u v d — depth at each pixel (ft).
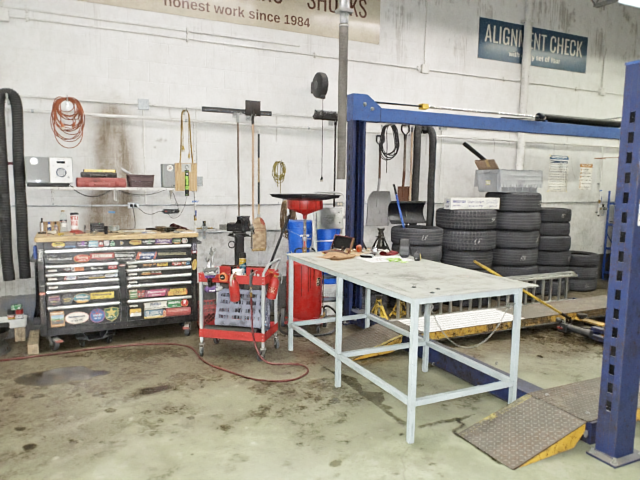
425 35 22.637
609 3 24.970
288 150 20.578
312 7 20.322
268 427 11.215
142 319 16.884
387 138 22.467
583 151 27.765
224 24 18.971
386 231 22.975
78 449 10.197
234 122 19.321
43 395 12.694
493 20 24.187
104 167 17.779
